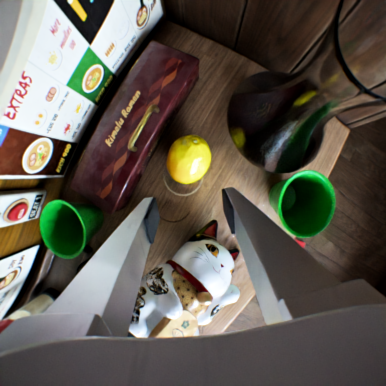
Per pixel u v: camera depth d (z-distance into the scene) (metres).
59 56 0.197
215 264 0.295
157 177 0.366
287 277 0.057
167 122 0.329
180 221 0.370
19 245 0.305
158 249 0.375
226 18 0.274
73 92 0.248
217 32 0.318
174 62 0.286
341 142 0.349
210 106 0.354
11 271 0.311
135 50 0.317
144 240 0.110
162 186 0.367
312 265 0.059
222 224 0.368
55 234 0.297
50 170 0.293
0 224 0.232
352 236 1.253
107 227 0.376
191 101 0.354
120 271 0.071
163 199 0.368
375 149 1.203
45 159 0.268
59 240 0.298
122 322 0.061
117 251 0.083
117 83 0.346
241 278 0.374
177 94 0.291
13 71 0.169
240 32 0.290
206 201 0.366
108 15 0.222
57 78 0.210
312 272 0.056
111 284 0.064
